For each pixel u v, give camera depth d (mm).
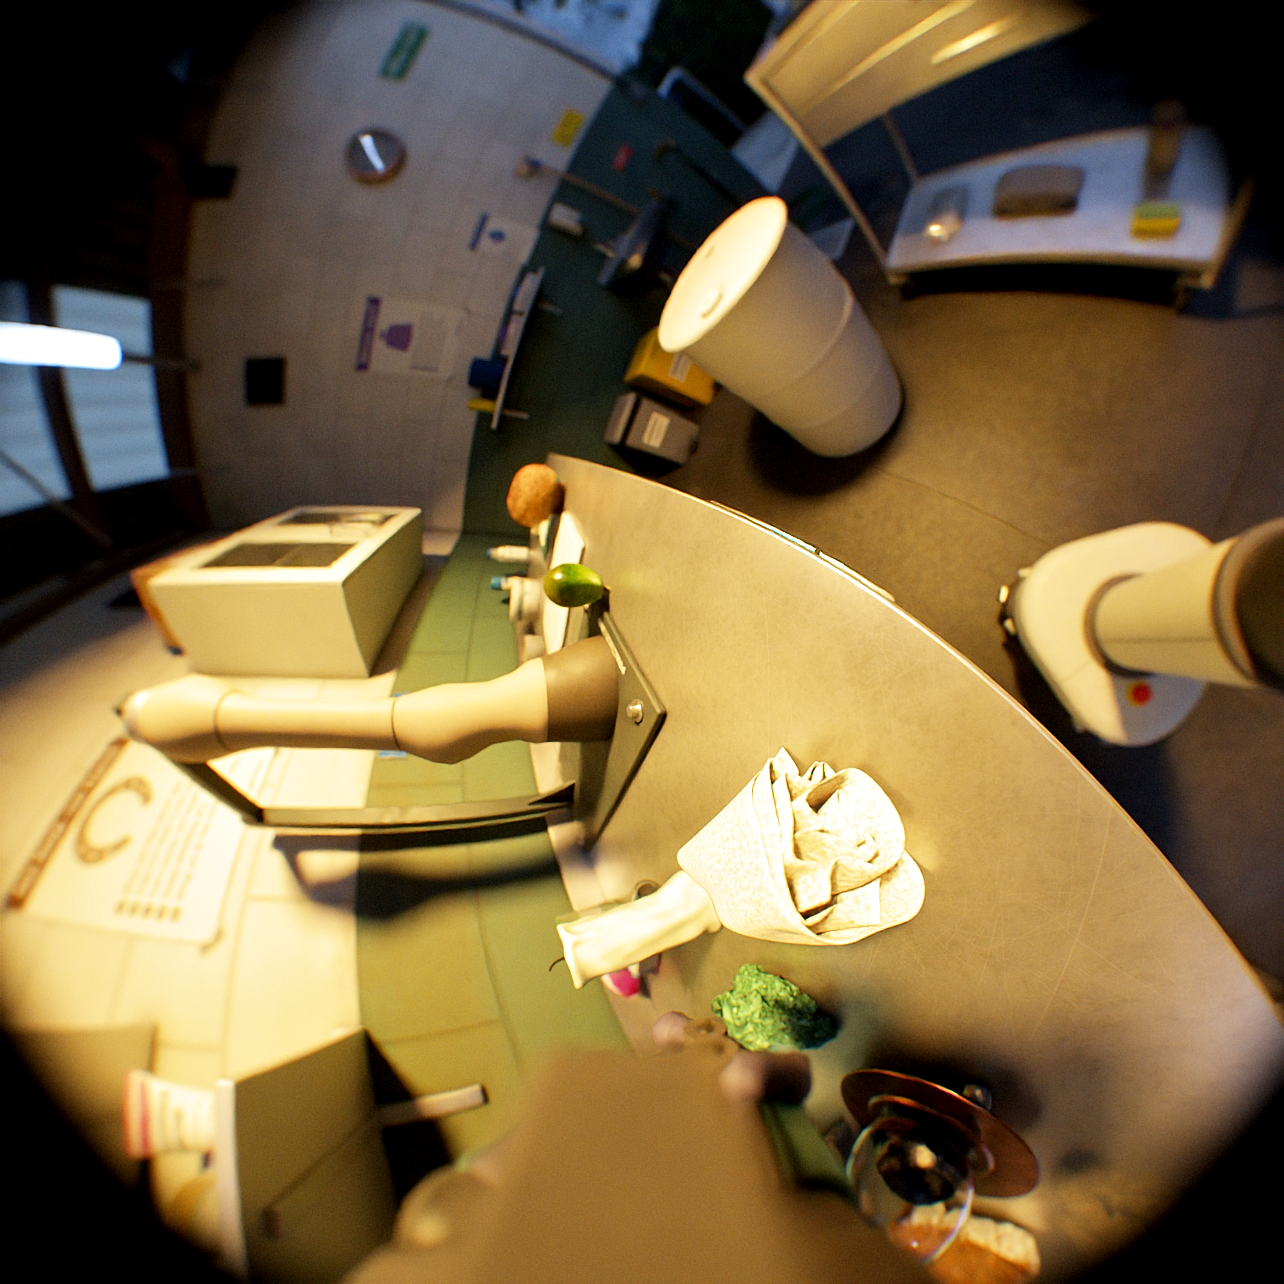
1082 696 179
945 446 492
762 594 141
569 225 547
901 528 667
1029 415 259
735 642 157
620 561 293
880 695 89
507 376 965
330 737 159
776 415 681
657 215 517
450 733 221
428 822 319
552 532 683
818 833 73
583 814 413
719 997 100
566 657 281
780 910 62
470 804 377
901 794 76
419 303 573
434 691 233
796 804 81
